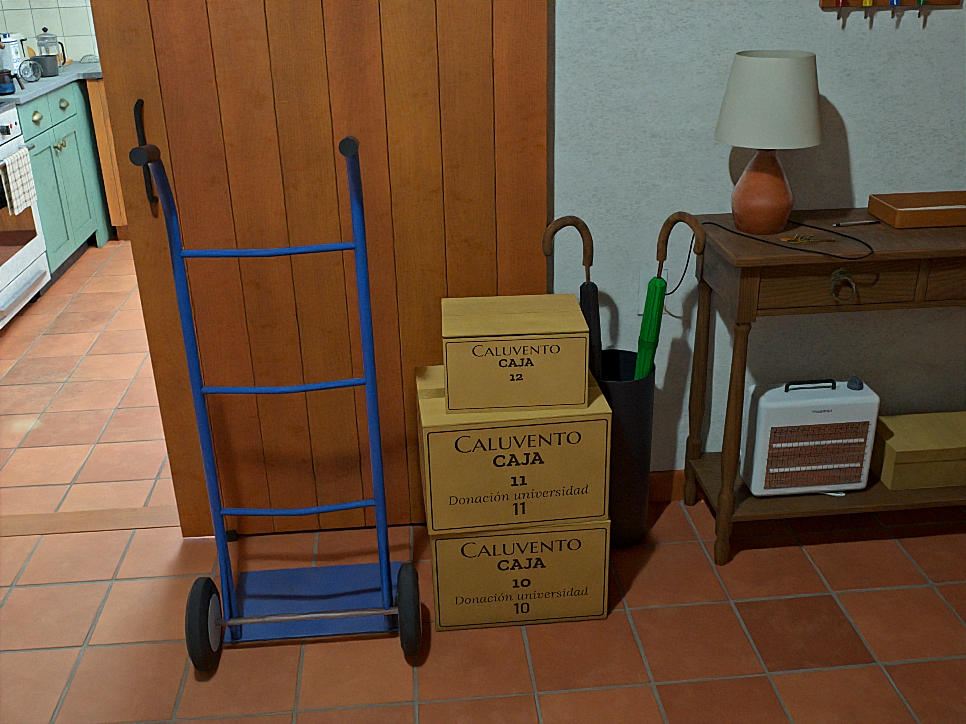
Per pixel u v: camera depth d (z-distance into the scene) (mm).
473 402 2024
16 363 3713
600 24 2188
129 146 2148
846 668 2071
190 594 2043
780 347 2556
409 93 2154
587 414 2023
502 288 2358
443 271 2328
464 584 2167
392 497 2568
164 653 2166
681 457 2666
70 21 5253
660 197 2364
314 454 2497
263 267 2286
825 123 2324
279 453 2487
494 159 2231
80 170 4855
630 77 2242
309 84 2128
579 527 2132
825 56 2259
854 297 2147
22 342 3906
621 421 2342
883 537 2513
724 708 1973
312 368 2400
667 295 2469
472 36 2117
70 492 2818
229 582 2125
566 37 2194
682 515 2635
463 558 2139
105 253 5020
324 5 2065
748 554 2460
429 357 2415
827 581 2350
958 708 1951
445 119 2184
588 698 2009
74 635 2227
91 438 3125
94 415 3279
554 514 2113
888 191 2406
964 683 2016
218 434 2451
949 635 2155
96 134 4929
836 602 2276
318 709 2000
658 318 2285
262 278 2297
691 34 2214
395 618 2249
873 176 2387
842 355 2581
